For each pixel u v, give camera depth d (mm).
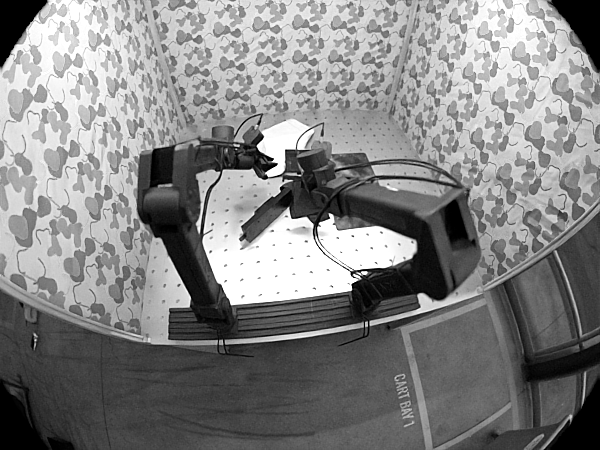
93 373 1083
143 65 629
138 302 586
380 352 1288
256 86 977
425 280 266
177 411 1051
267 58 867
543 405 1487
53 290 283
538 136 373
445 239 233
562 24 133
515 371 1094
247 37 770
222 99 1003
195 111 1026
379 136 1032
